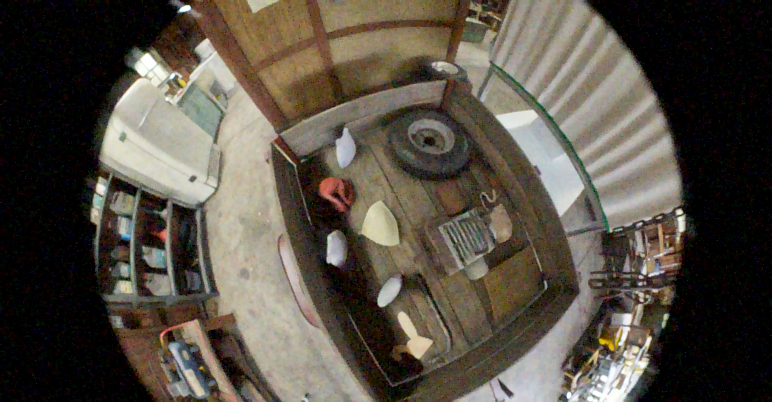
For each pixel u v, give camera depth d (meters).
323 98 1.187
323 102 1.227
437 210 0.741
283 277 1.035
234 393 0.425
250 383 0.671
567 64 0.212
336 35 0.676
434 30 0.816
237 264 1.051
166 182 0.624
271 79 0.774
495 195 0.745
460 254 0.415
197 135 0.859
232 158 1.303
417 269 0.682
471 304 0.640
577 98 0.272
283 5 0.301
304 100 1.110
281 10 0.330
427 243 0.566
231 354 0.742
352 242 0.712
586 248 1.017
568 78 0.255
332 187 0.669
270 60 0.625
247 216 1.144
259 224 1.127
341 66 0.962
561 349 0.786
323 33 0.623
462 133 0.706
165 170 0.552
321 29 0.587
